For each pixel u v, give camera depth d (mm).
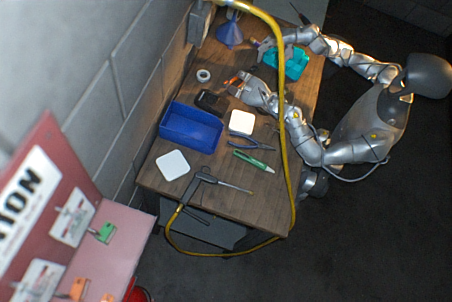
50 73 332
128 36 498
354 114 1011
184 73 1099
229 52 1204
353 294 1807
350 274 1854
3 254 359
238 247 1346
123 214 660
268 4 1640
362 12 2955
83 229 556
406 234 2046
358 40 2769
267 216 956
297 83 1208
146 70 654
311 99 1189
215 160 999
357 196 2091
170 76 889
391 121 912
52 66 331
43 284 464
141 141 837
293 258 1825
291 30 987
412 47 2888
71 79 378
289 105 891
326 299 1764
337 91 2456
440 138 2473
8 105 286
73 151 444
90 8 362
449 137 2498
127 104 616
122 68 523
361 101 1014
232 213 937
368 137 894
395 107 907
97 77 448
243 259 1765
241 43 1237
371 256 1930
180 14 751
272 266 1781
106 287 596
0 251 351
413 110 2542
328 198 2040
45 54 312
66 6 317
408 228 2068
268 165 1031
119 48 481
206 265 1710
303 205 1982
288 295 1731
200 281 1669
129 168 818
